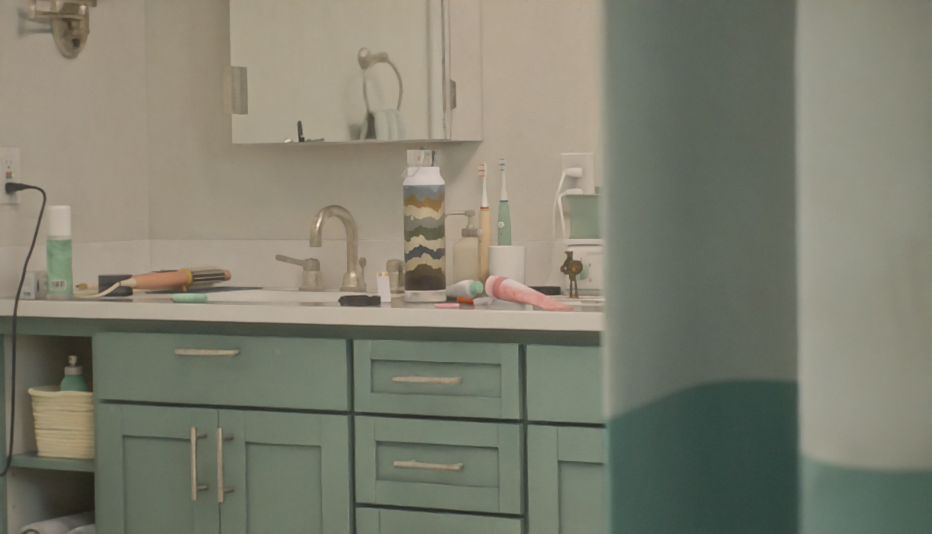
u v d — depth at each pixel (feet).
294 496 13.368
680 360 1.586
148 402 13.957
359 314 12.959
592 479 12.339
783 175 1.612
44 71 15.112
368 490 13.067
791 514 1.629
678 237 1.579
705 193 1.621
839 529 1.217
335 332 13.221
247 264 15.543
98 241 15.595
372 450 13.042
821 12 1.197
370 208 15.089
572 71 14.264
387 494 13.002
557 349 12.390
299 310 13.173
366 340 13.032
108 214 15.682
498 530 12.630
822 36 1.198
